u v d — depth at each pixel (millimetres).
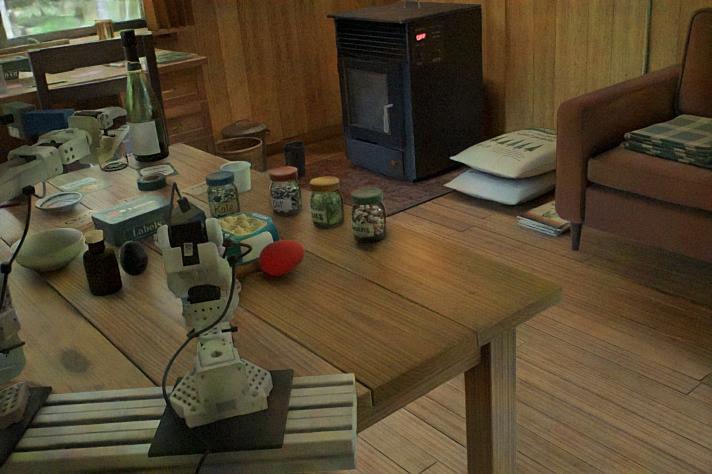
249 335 1046
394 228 1358
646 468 1793
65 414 836
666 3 3192
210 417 786
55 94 2504
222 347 790
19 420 820
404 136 3658
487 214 3338
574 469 1808
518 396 2093
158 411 827
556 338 2353
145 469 776
